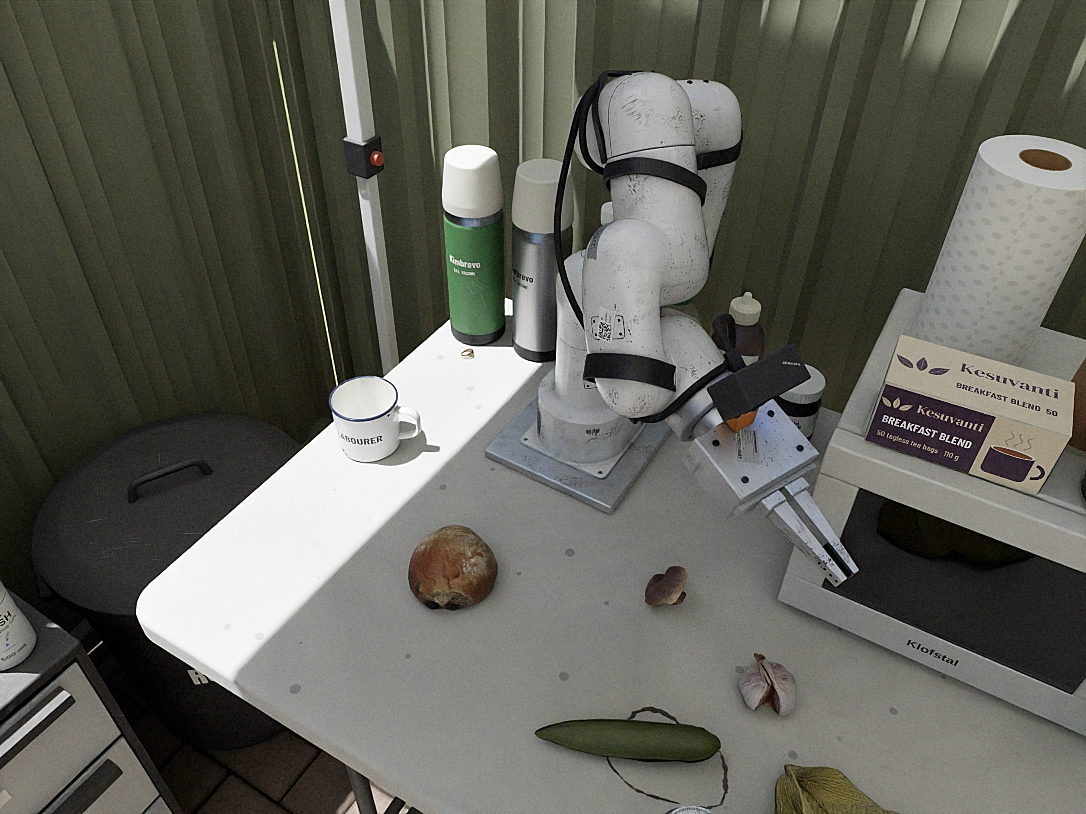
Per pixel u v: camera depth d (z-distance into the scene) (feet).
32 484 4.780
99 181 4.557
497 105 4.651
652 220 2.392
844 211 4.020
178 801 4.960
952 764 2.702
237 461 4.595
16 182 4.143
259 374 6.226
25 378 4.596
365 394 3.766
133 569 4.071
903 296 3.190
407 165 5.203
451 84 4.770
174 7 4.593
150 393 5.389
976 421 2.375
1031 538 2.411
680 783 2.645
